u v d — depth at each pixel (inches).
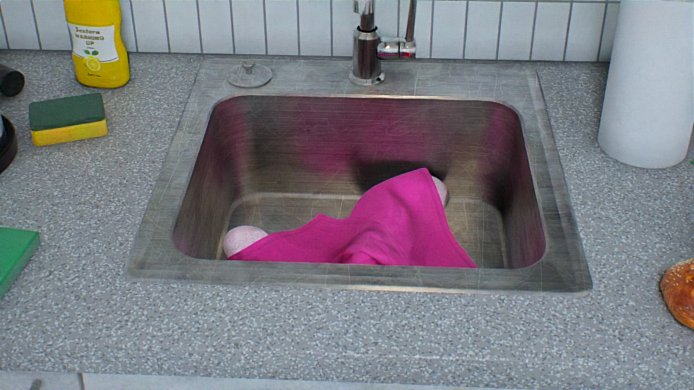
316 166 53.99
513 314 37.37
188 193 44.93
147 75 53.90
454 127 52.34
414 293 38.40
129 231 41.88
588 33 54.00
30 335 36.52
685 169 45.80
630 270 39.58
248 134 53.18
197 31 55.23
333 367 36.00
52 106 48.64
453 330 36.63
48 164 46.35
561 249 40.59
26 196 44.13
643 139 45.12
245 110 52.47
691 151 47.12
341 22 54.43
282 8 54.15
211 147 50.20
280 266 39.69
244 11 54.38
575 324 36.90
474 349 35.78
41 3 54.80
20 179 45.29
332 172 54.12
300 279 38.91
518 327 36.76
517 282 38.78
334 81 53.05
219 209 51.62
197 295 38.35
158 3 54.40
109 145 47.76
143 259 40.12
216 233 50.67
